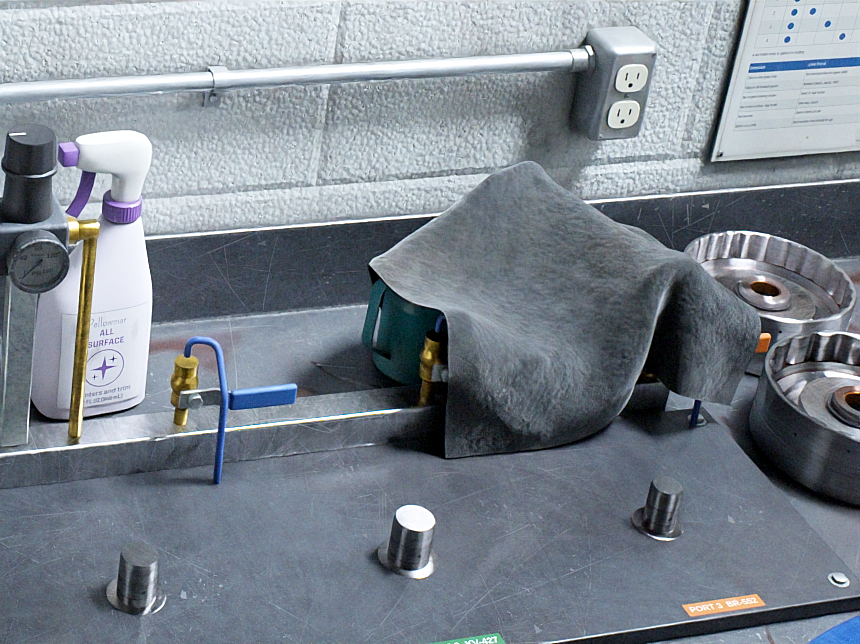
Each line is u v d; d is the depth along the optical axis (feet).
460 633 4.826
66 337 5.433
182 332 6.044
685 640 4.946
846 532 5.400
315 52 5.804
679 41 6.175
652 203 6.418
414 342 5.803
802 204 6.612
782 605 5.019
